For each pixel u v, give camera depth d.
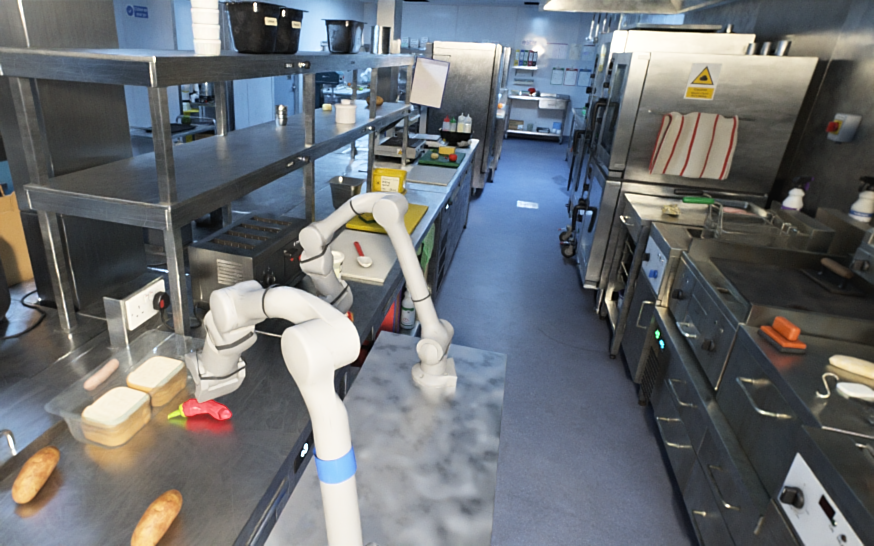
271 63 1.523
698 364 1.936
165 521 0.835
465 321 3.360
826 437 1.156
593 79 4.496
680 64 2.881
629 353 2.698
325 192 2.879
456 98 5.935
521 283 3.952
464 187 4.259
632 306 2.777
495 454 1.036
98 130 1.513
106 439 1.023
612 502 2.036
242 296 0.717
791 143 3.029
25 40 1.264
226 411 1.111
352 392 1.204
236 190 1.436
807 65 2.721
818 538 1.092
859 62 2.541
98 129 1.513
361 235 2.219
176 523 0.876
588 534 1.895
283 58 1.592
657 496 2.075
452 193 3.453
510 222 5.364
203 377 0.866
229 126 6.621
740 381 1.505
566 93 10.328
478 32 10.416
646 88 2.969
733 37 3.527
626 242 3.165
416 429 1.096
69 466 0.981
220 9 6.117
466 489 0.950
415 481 0.963
